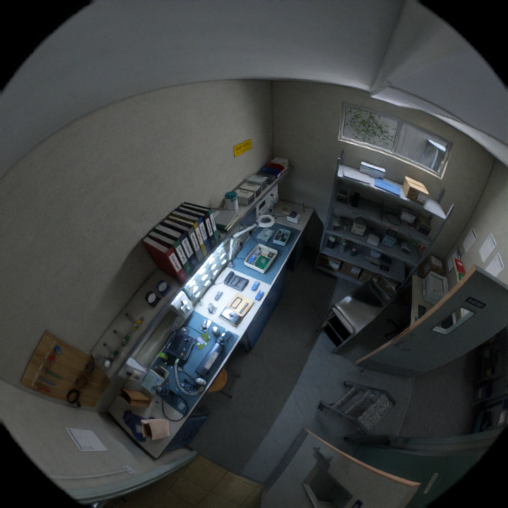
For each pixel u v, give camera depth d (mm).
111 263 995
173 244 1098
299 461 977
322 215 2791
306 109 1790
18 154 205
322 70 591
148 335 1477
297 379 2058
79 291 804
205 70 554
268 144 2258
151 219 1196
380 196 2084
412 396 1551
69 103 204
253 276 2039
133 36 85
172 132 1042
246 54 351
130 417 1030
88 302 877
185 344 1509
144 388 1261
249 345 2152
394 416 1443
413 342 1217
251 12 95
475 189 1106
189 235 1196
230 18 110
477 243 1167
